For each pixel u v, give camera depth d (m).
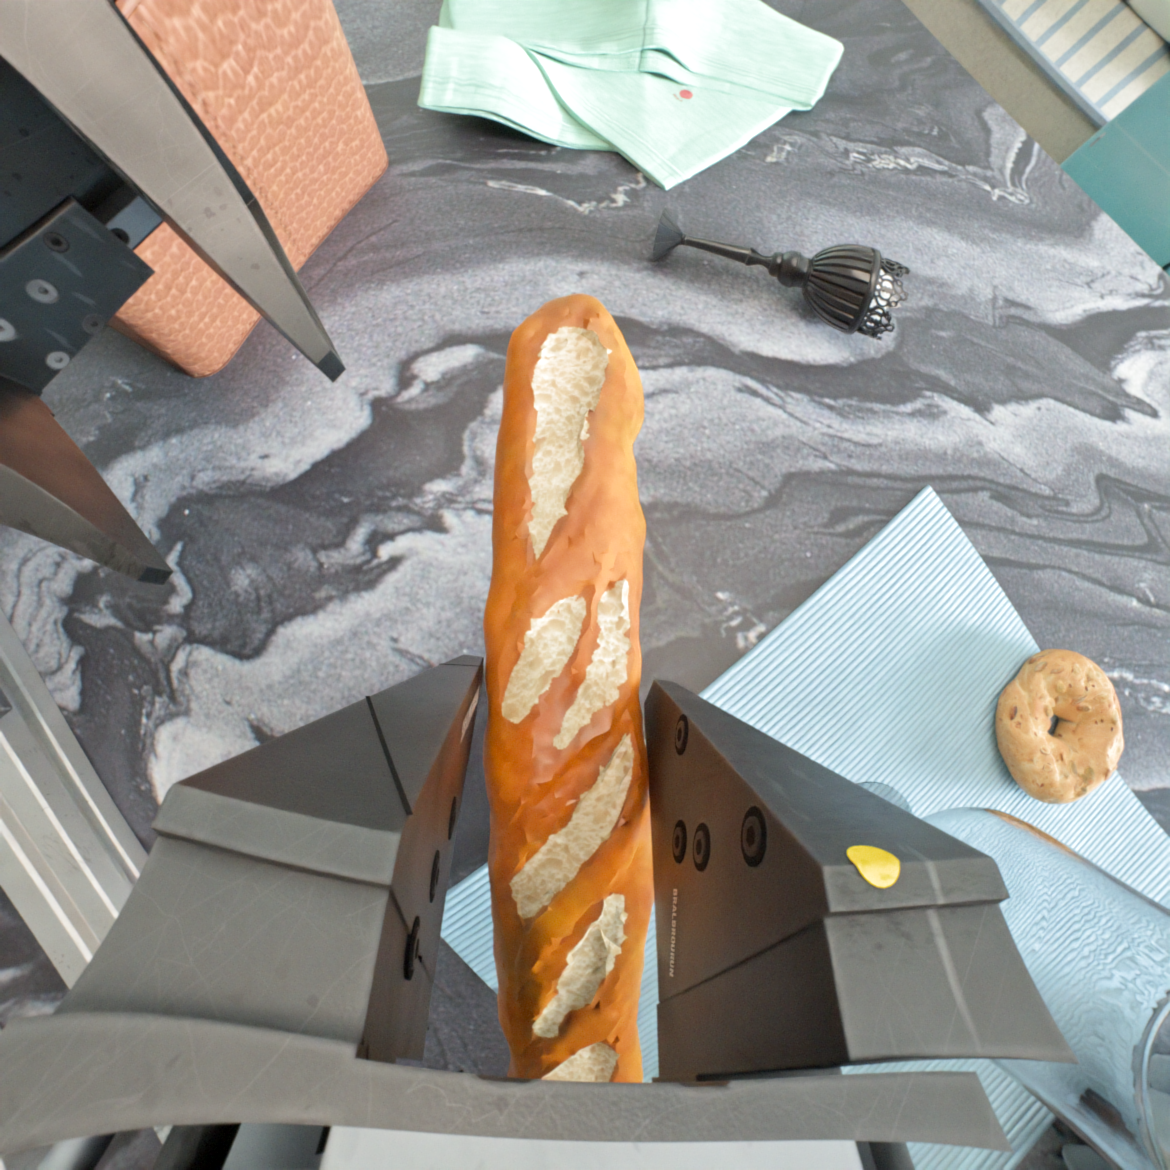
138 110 0.087
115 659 0.278
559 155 0.323
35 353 0.128
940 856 0.056
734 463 0.304
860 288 0.268
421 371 0.303
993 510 0.308
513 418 0.135
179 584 0.285
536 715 0.125
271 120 0.223
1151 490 0.316
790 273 0.287
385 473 0.296
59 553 0.283
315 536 0.291
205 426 0.295
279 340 0.302
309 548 0.290
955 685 0.293
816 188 0.329
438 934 0.092
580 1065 0.119
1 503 0.096
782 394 0.309
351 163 0.287
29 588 0.280
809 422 0.308
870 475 0.307
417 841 0.060
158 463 0.292
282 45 0.209
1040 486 0.312
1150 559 0.311
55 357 0.133
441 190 0.317
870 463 0.307
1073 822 0.287
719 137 0.325
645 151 0.318
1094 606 0.305
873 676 0.292
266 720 0.279
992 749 0.290
